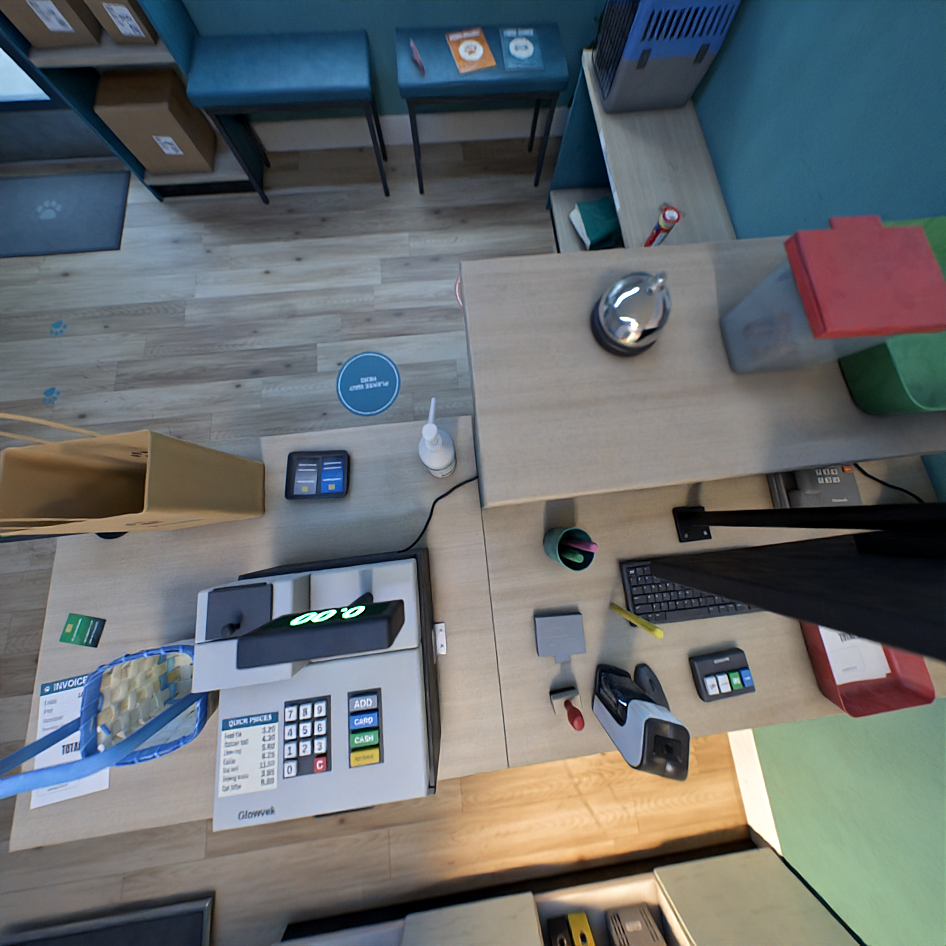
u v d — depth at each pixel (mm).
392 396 1420
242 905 1043
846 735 804
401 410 1409
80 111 1251
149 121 1316
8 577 1221
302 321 1483
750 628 547
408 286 1539
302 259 1551
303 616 305
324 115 1567
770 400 283
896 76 614
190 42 1212
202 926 990
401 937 935
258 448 584
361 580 417
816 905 884
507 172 1701
